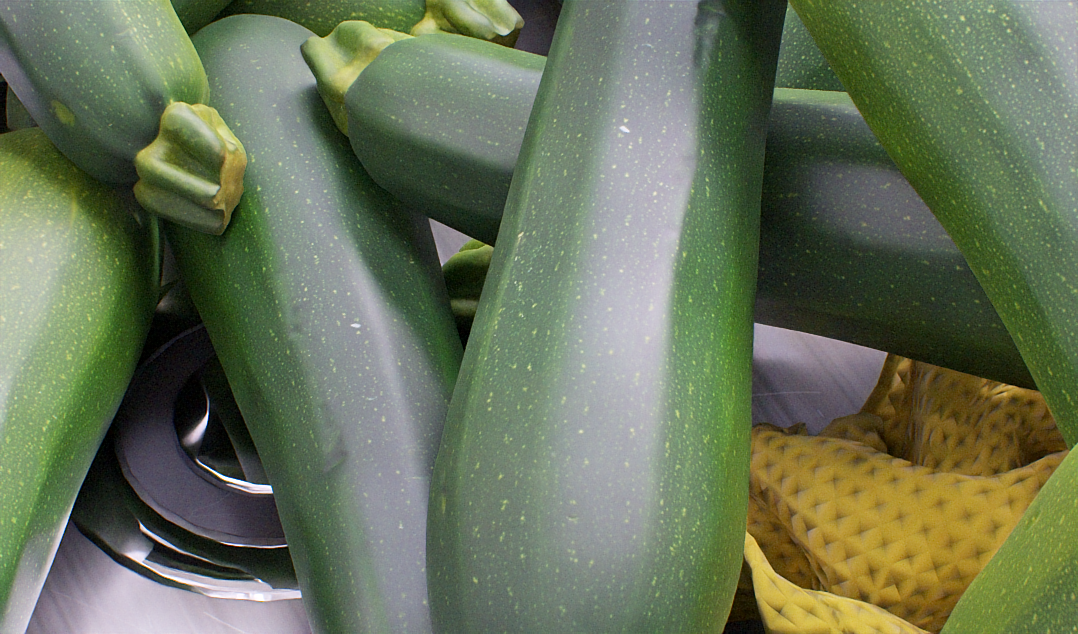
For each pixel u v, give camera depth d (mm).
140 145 572
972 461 563
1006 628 416
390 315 564
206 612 570
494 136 558
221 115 597
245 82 601
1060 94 481
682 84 507
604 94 506
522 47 686
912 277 528
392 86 570
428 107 565
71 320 566
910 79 489
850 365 616
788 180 537
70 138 574
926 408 573
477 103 561
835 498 540
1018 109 481
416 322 566
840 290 536
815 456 549
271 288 570
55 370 560
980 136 483
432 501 486
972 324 526
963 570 528
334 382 553
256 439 569
